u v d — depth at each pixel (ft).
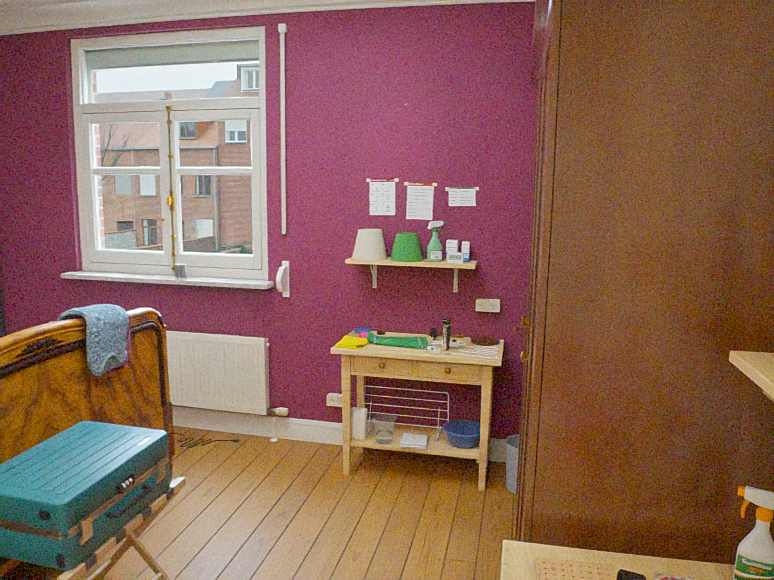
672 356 4.522
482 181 10.986
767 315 4.327
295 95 11.474
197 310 12.674
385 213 11.463
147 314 9.597
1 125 13.018
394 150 11.239
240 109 11.934
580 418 4.751
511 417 11.583
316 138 11.522
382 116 11.184
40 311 13.575
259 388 12.364
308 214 11.802
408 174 11.256
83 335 8.146
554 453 4.842
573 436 4.786
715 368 4.467
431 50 10.801
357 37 11.045
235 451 12.001
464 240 11.230
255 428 12.780
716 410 4.514
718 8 4.072
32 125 12.842
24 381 7.141
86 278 12.694
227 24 11.535
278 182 11.829
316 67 11.300
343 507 9.970
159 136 12.408
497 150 10.840
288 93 11.497
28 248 13.372
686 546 4.729
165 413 10.200
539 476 4.900
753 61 4.079
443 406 11.842
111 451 6.575
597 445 4.756
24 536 5.593
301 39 11.274
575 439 4.786
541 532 4.974
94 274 12.787
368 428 11.385
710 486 4.613
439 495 10.410
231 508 9.855
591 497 4.834
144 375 9.588
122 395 9.049
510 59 10.536
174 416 13.176
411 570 8.318
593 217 4.486
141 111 12.422
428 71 10.873
